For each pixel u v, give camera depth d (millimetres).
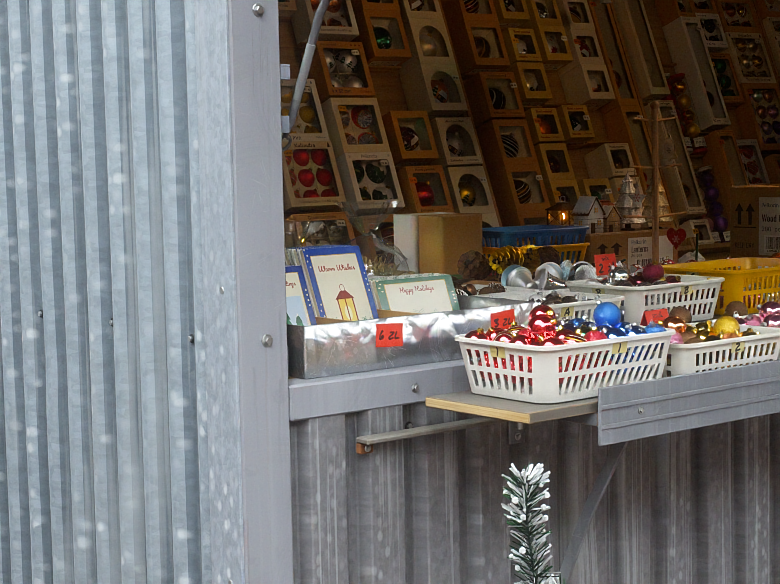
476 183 5355
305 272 2488
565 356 2183
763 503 2873
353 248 2551
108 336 2451
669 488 2713
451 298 2655
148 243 2324
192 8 2180
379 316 2546
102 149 2425
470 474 2445
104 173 2426
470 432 2439
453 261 3534
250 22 2135
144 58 2299
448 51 5421
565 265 3197
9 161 2664
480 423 2393
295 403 2212
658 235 3800
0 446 2766
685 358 2348
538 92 5620
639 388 2244
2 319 2698
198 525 2291
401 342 2366
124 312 2392
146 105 2305
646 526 2682
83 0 2412
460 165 5305
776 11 6691
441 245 3510
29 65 2589
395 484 2336
